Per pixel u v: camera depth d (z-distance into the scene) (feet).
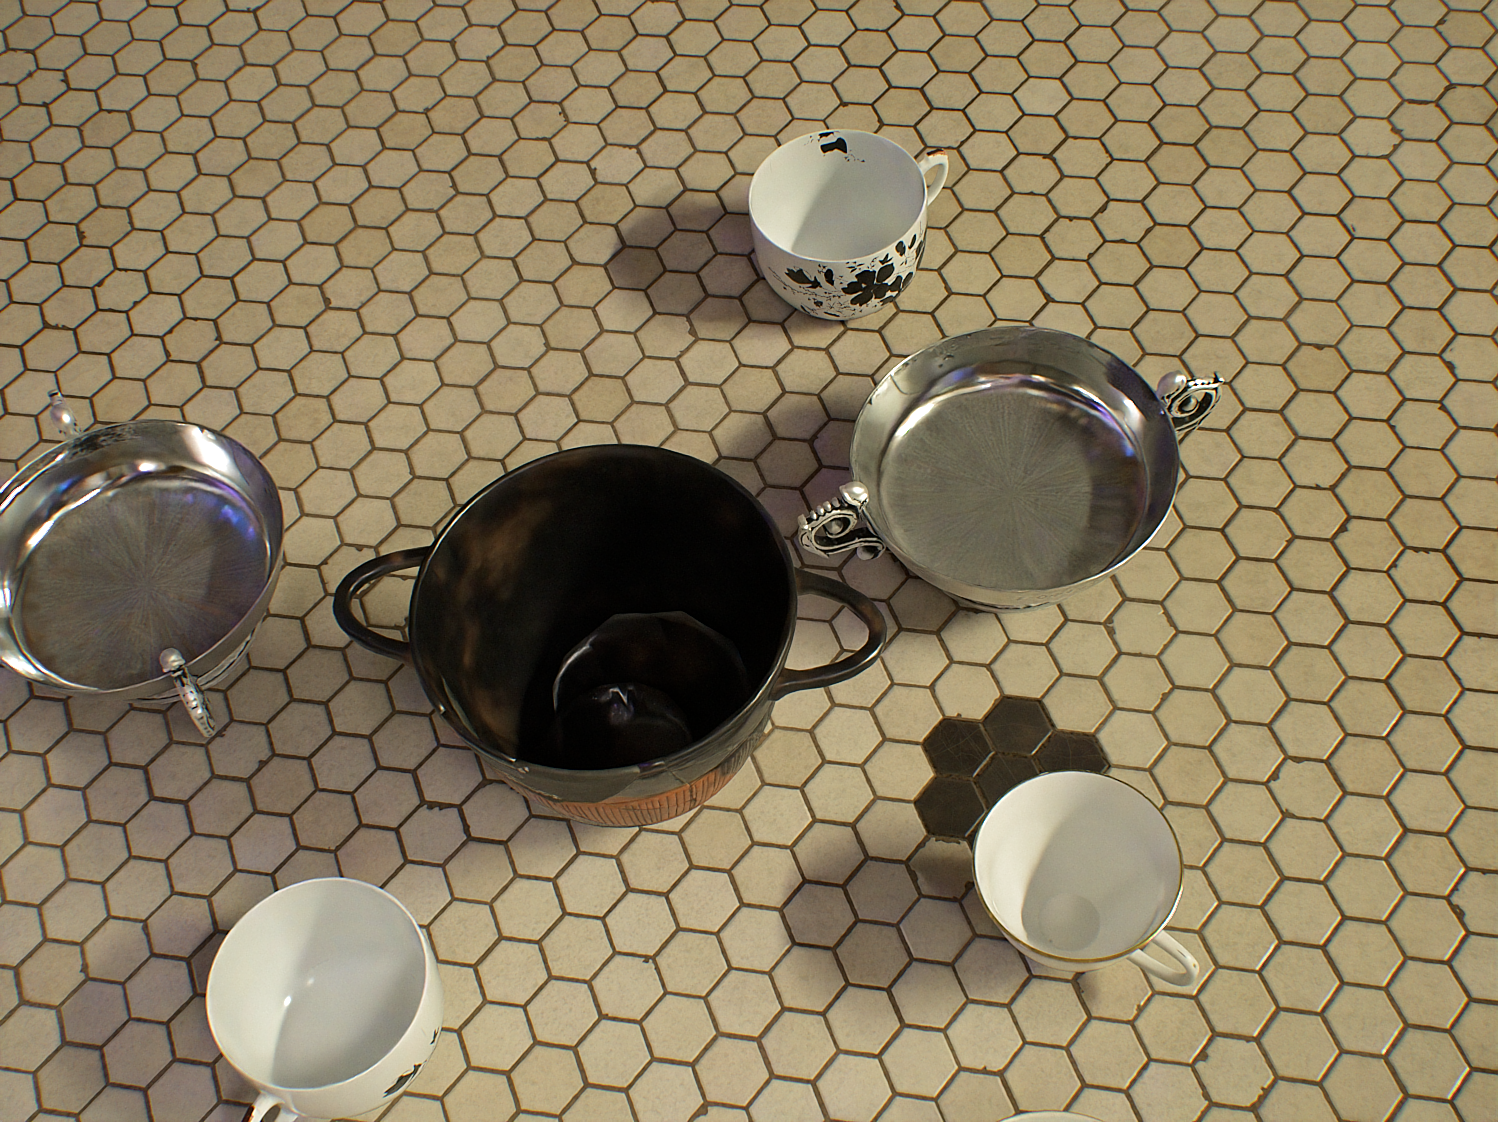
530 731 2.899
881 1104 2.726
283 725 3.121
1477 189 3.511
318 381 3.488
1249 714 2.998
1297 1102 2.682
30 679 2.959
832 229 3.555
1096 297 3.450
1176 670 3.048
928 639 3.112
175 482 3.251
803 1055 2.771
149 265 3.667
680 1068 2.775
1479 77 3.654
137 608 3.135
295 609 3.236
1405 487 3.191
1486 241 3.447
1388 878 2.841
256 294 3.608
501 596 2.840
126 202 3.758
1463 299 3.384
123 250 3.693
